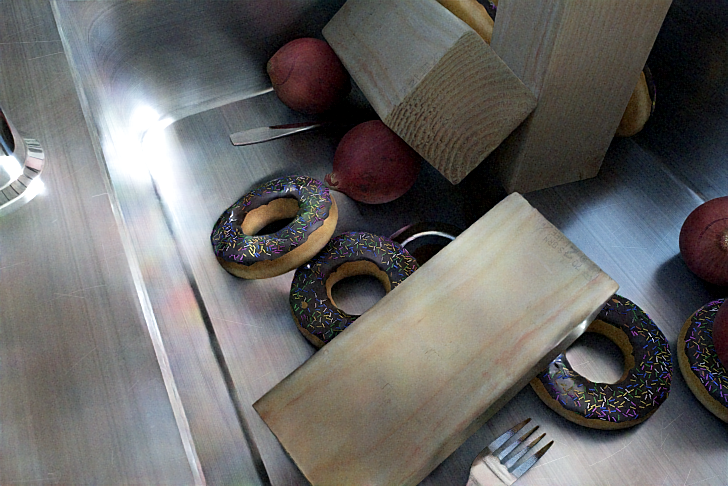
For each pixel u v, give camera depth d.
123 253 0.262
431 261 0.385
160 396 0.225
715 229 0.465
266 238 0.479
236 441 0.374
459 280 0.378
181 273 0.484
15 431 0.218
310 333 0.465
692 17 0.518
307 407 0.353
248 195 0.531
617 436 0.442
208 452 0.244
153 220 0.427
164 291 0.319
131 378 0.229
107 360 0.233
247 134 0.569
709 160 0.547
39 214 0.274
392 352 0.363
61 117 0.310
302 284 0.480
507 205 0.397
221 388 0.420
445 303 0.373
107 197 0.280
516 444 0.427
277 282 0.518
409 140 0.465
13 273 0.256
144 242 0.319
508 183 0.565
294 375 0.361
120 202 0.288
